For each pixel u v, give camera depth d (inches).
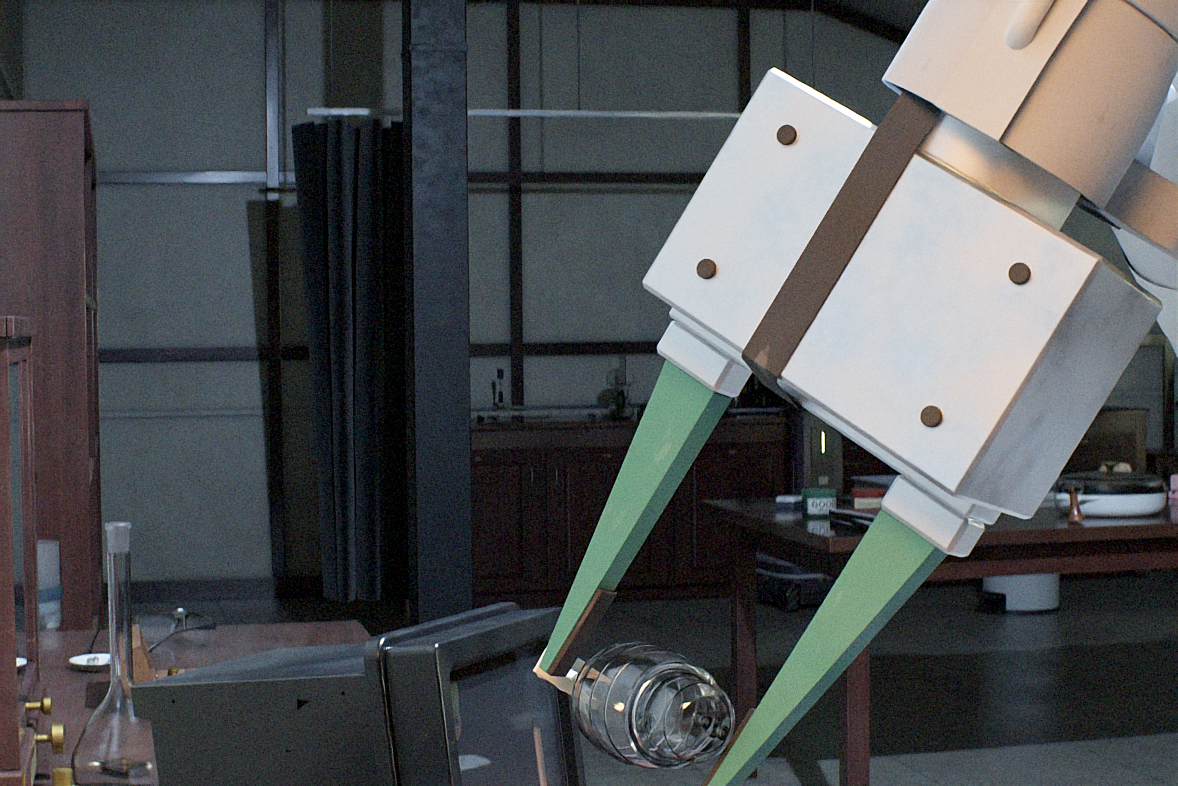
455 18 272.86
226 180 381.80
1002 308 21.39
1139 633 326.69
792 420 360.12
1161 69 21.99
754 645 227.25
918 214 22.07
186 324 381.55
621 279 400.50
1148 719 255.88
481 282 394.19
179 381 381.47
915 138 22.22
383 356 313.72
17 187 163.75
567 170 397.58
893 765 232.99
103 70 376.94
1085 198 23.53
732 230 23.25
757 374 23.23
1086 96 21.59
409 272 274.65
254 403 384.77
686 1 401.34
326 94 386.59
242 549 384.82
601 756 240.70
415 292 272.45
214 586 382.89
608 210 399.61
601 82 398.74
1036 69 21.35
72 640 110.00
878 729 254.01
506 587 367.48
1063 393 22.04
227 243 382.97
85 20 375.94
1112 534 195.20
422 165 272.29
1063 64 21.50
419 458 273.05
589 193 398.67
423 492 273.27
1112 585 386.65
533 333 396.73
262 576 385.78
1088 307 21.27
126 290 378.86
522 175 394.69
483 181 392.98
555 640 24.80
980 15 21.86
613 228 399.92
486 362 394.75
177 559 382.06
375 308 310.89
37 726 74.89
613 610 364.55
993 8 21.79
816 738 249.24
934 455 21.52
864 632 22.79
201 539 383.02
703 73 403.41
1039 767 229.94
